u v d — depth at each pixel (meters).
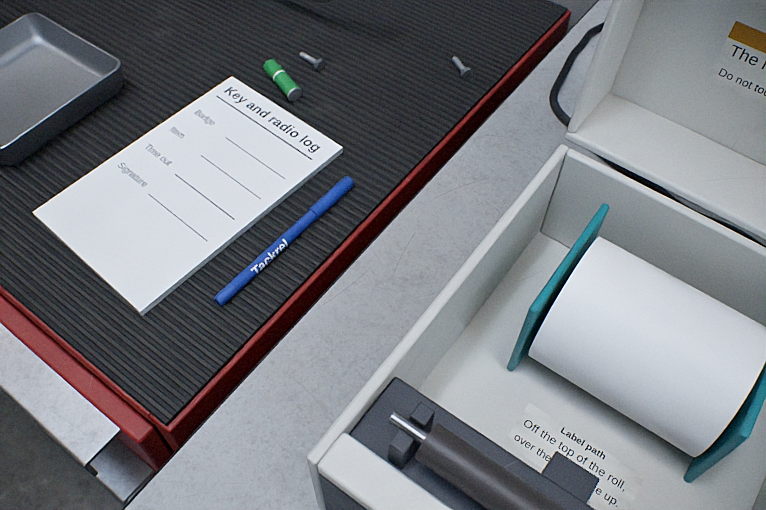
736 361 0.325
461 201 0.503
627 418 0.390
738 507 0.361
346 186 0.551
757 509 0.350
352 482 0.288
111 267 0.504
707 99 0.396
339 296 0.454
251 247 0.525
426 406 0.296
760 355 0.326
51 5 0.703
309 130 0.591
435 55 0.663
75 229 0.524
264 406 0.408
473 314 0.421
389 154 0.584
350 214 0.545
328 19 0.693
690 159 0.395
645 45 0.399
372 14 0.700
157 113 0.609
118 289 0.493
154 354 0.470
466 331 0.422
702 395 0.327
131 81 0.634
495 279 0.423
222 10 0.700
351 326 0.441
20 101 0.611
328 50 0.664
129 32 0.677
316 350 0.430
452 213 0.497
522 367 0.408
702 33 0.374
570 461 0.320
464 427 0.314
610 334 0.343
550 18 0.702
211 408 0.477
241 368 0.485
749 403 0.325
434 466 0.281
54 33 0.647
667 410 0.337
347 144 0.590
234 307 0.493
